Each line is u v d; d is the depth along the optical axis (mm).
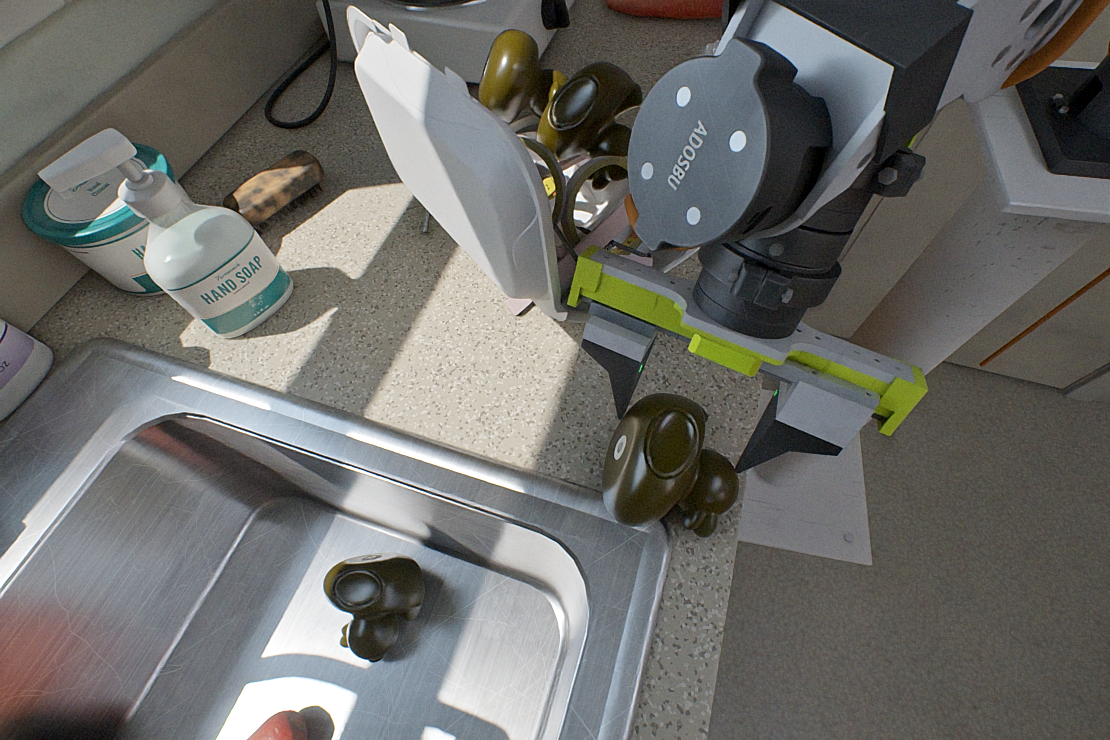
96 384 413
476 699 442
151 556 433
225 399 402
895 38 142
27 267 431
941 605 1120
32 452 385
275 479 500
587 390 396
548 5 578
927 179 996
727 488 316
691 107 175
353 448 377
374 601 420
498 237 294
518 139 255
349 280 460
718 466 319
